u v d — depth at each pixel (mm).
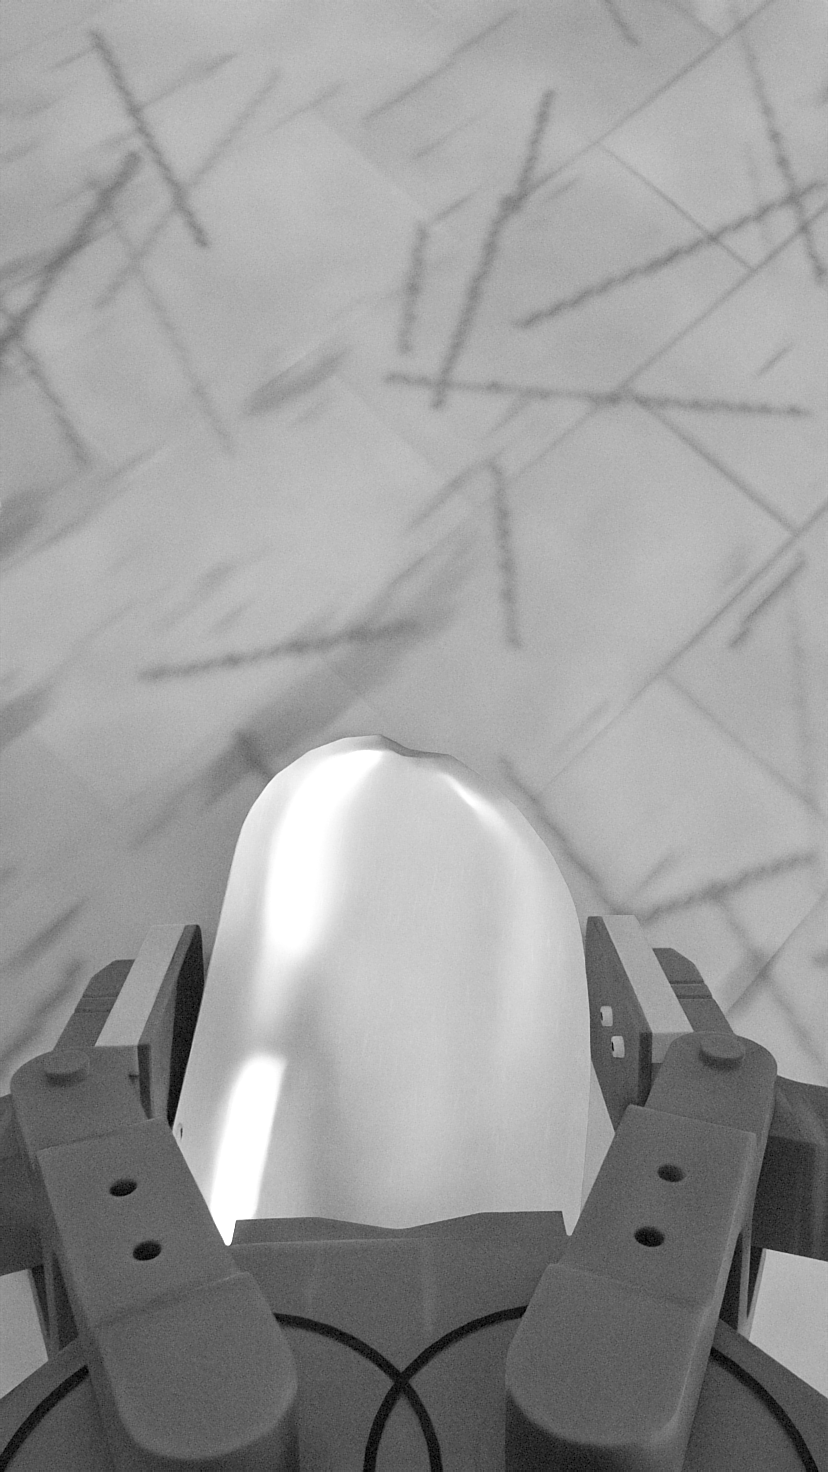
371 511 226
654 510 236
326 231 251
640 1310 87
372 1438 87
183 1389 81
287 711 208
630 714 218
